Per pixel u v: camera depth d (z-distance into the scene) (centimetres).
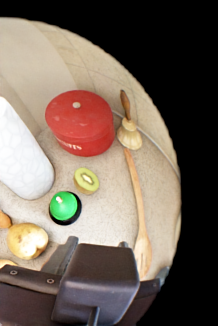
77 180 34.2
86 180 34.1
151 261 21.2
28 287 8.0
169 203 22.2
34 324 5.3
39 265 37.2
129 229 28.6
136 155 31.4
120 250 6.3
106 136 32.7
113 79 24.6
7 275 9.2
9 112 25.7
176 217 18.8
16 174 33.8
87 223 34.6
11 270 9.7
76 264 5.7
